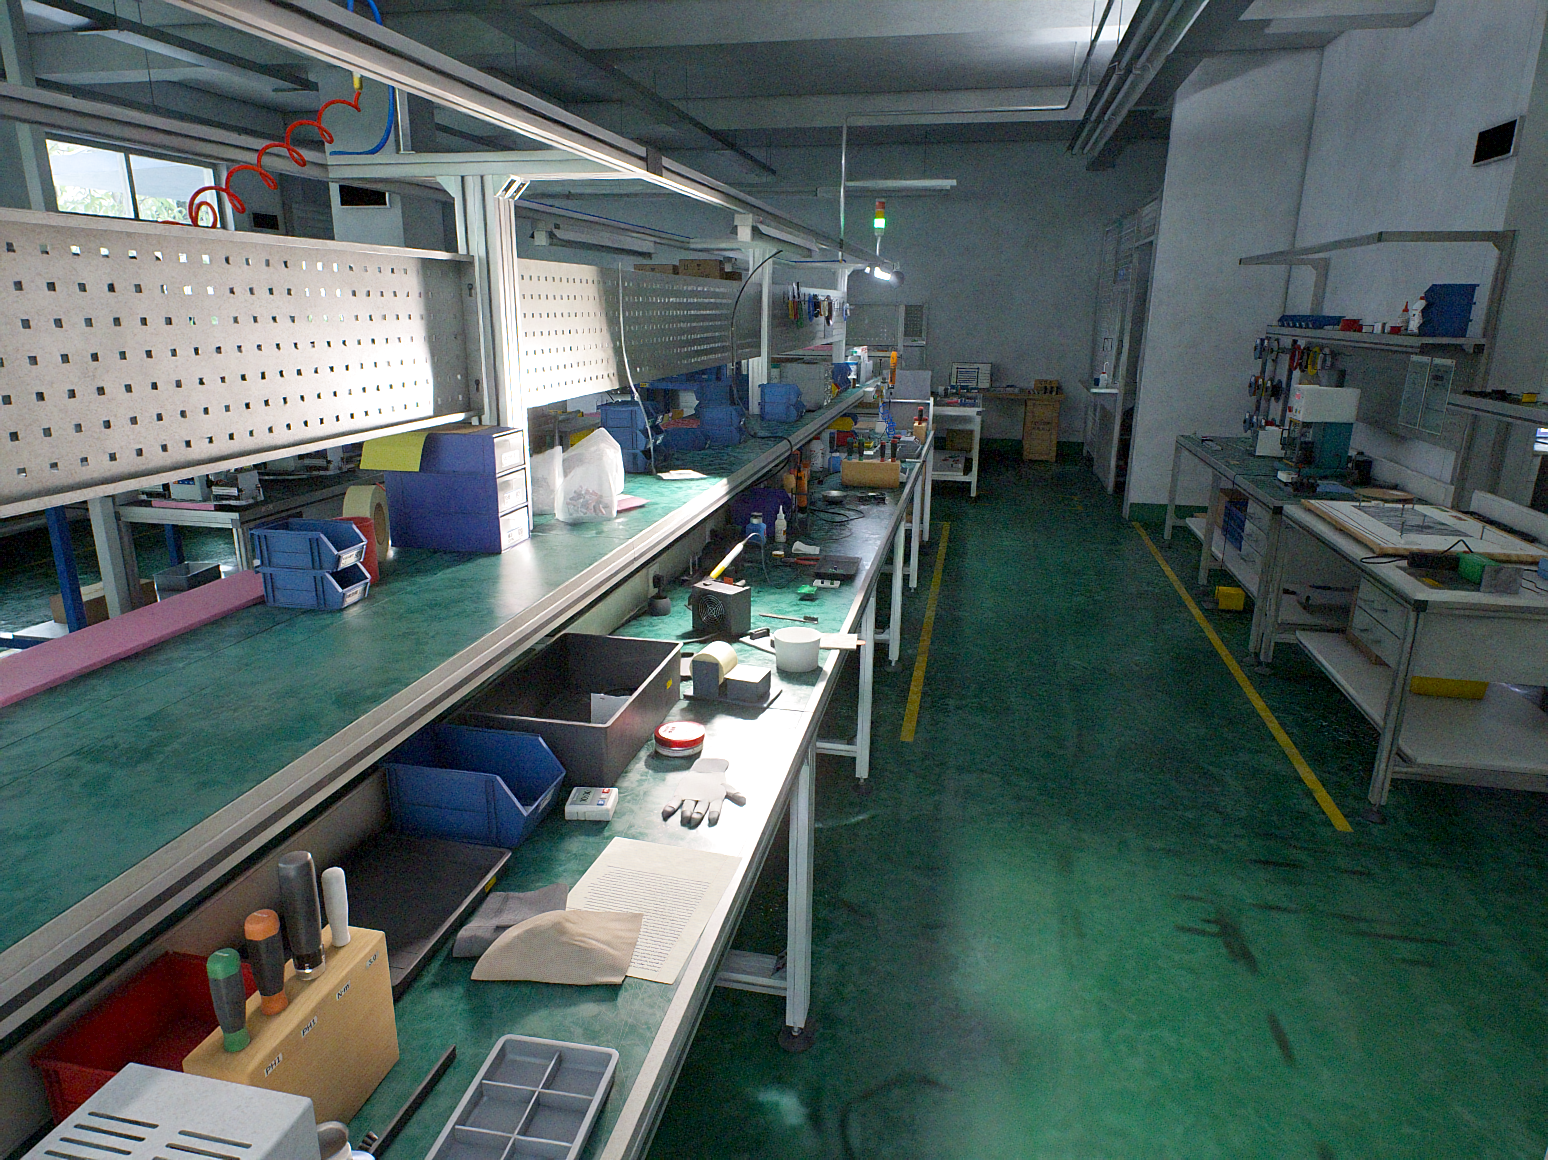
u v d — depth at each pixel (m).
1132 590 5.742
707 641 2.408
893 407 6.704
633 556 1.980
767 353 4.170
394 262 1.647
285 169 1.747
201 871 0.892
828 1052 2.168
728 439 3.293
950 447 10.648
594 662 2.078
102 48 6.409
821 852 2.960
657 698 1.895
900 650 4.703
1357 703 3.666
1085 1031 2.239
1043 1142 1.940
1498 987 2.399
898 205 10.685
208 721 1.101
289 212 9.228
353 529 1.537
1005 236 10.542
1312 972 2.446
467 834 1.496
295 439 1.438
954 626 5.063
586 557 1.827
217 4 0.771
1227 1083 2.093
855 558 3.147
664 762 1.771
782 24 5.507
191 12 4.920
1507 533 3.598
